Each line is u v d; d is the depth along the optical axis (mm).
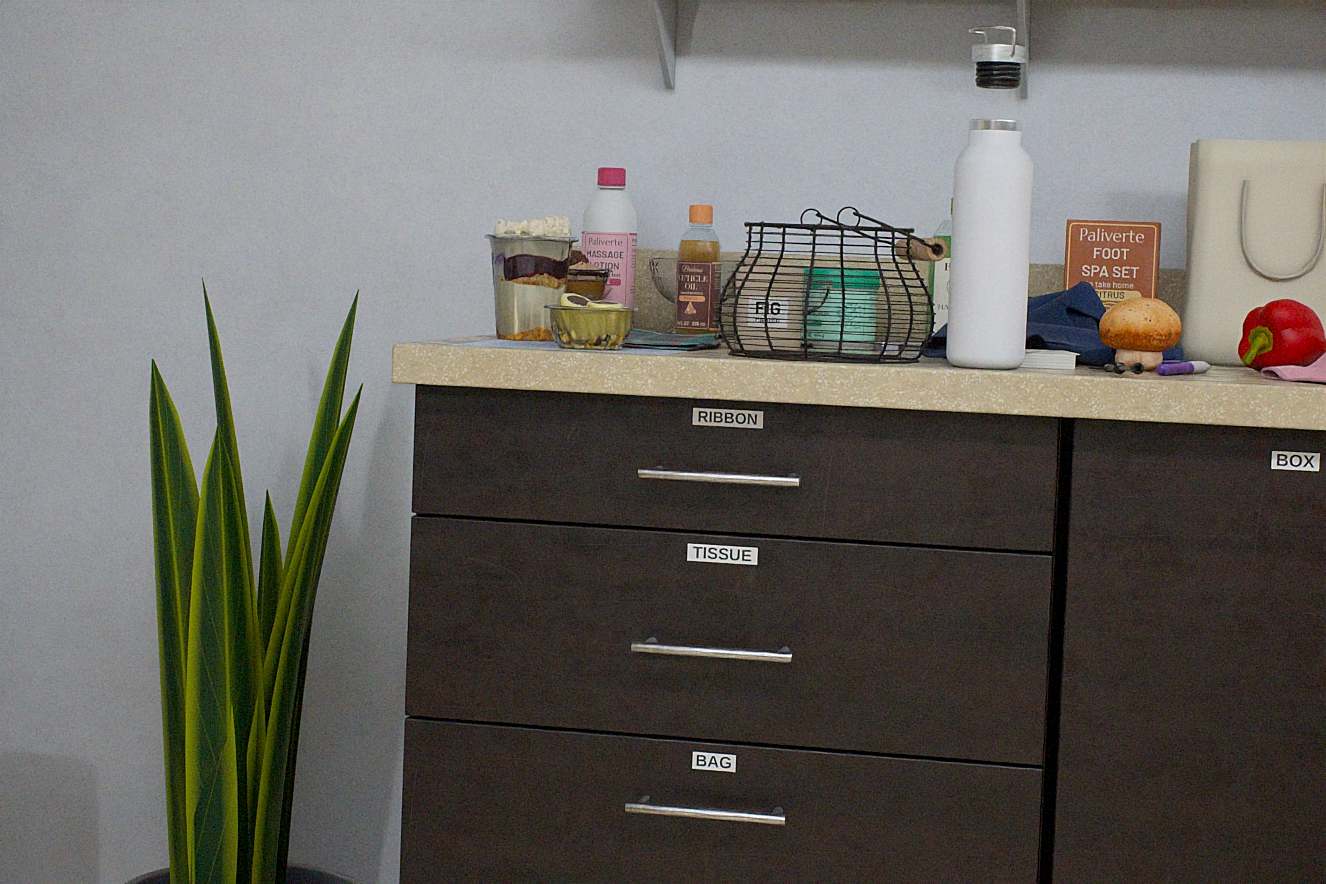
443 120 2838
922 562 2206
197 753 2584
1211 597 2156
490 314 2838
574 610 2274
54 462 2958
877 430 2208
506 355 2233
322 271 2877
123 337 2932
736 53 2764
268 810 2572
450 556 2296
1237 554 2149
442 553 2297
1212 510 2152
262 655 2704
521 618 2285
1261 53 2648
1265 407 2099
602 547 2265
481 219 2834
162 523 2558
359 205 2864
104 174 2926
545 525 2276
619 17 2790
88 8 2920
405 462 2868
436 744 2308
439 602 2300
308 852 2917
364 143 2859
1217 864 2166
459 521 2292
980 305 2182
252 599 2595
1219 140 2472
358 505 2882
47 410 2956
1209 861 2167
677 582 2253
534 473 2275
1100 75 2684
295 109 2874
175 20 2898
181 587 2560
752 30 2759
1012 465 2185
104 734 2962
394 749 2888
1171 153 2673
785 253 2764
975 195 2180
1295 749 2148
